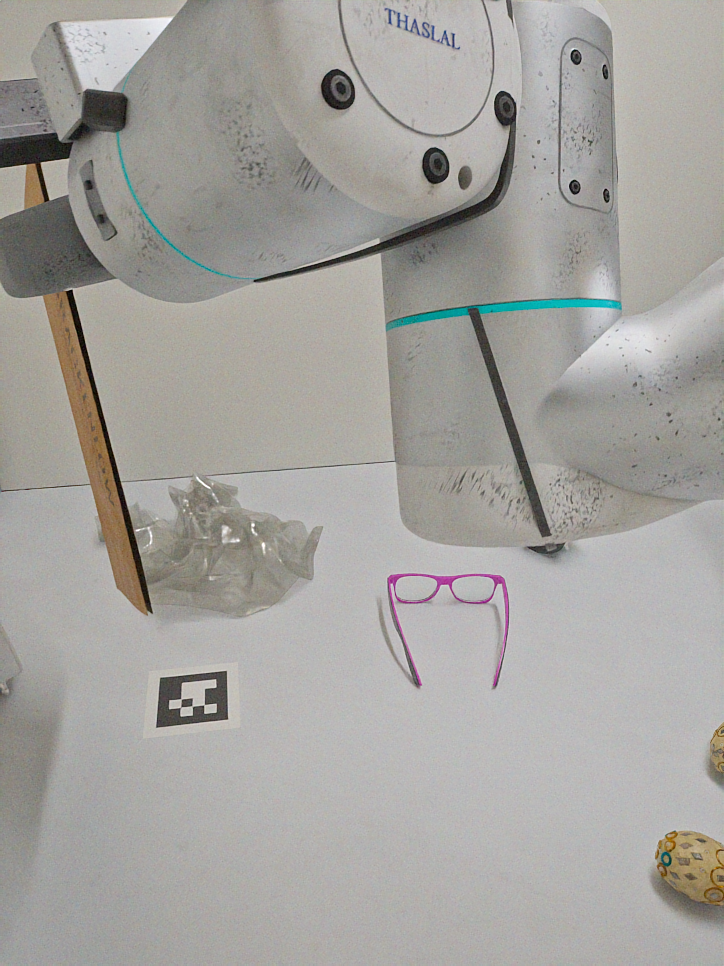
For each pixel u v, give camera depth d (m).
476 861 0.616
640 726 0.740
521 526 0.300
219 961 0.547
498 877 0.605
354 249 1.021
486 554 0.981
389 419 1.154
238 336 1.049
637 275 1.114
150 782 0.676
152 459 1.115
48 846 0.622
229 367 1.069
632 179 1.043
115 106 0.286
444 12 0.230
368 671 0.798
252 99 0.219
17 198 0.918
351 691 0.773
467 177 0.244
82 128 0.344
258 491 1.107
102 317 1.004
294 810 0.654
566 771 0.693
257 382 1.087
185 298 0.371
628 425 0.288
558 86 0.285
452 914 0.579
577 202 0.292
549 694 0.774
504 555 0.980
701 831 0.643
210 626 0.854
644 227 1.080
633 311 1.141
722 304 0.286
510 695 0.772
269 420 1.119
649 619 0.876
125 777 0.680
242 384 1.084
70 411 1.058
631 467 0.296
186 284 0.344
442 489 0.311
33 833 0.632
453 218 0.268
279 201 0.246
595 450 0.293
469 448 0.301
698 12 0.956
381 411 1.145
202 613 0.873
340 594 0.906
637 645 0.839
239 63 0.217
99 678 0.783
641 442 0.289
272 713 0.746
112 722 0.734
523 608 0.890
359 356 1.096
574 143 0.290
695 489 0.304
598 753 0.711
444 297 0.298
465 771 0.691
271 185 0.240
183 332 1.033
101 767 0.689
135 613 0.871
